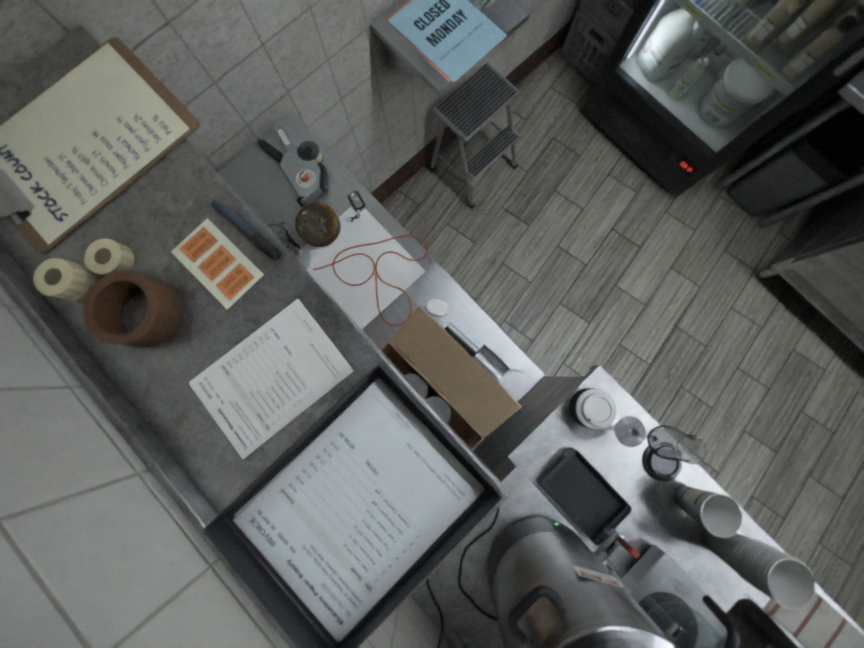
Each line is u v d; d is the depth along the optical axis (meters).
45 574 0.317
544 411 0.990
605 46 1.838
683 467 0.915
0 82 0.625
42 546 0.330
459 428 0.926
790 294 1.887
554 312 1.879
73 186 0.567
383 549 0.491
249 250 0.557
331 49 1.036
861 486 1.762
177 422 0.524
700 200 1.955
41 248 0.555
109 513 0.401
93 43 0.604
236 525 0.502
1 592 0.287
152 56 0.750
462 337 0.934
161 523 0.442
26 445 0.384
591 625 0.458
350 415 0.514
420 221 1.946
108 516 0.397
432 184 1.973
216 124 0.961
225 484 0.512
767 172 1.712
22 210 0.554
